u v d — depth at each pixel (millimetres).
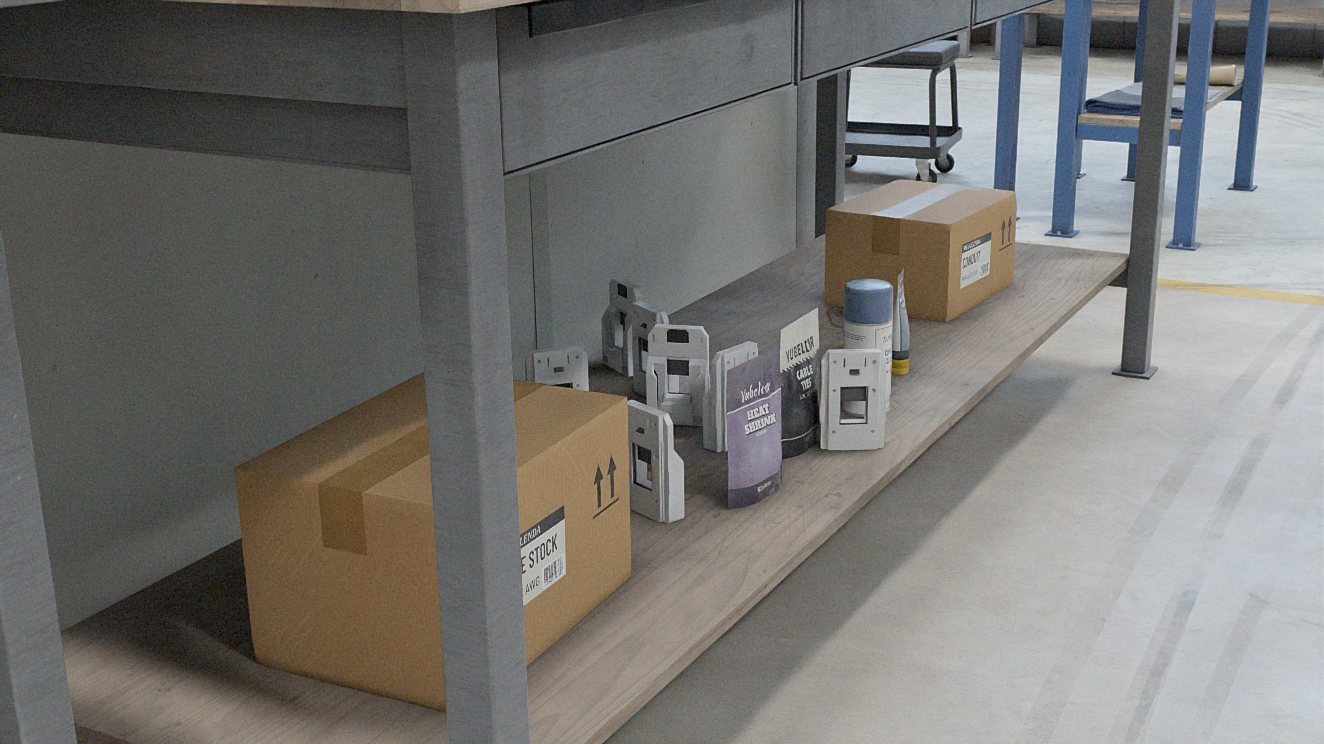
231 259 1875
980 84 6457
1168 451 2632
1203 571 2206
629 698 1469
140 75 1179
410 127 1063
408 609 1434
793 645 2024
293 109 1172
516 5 1064
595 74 1191
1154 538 2311
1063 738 1807
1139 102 4009
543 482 1511
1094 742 1798
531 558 1508
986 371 2340
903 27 1714
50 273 1652
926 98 6141
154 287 1778
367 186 2071
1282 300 3455
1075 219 4203
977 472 2559
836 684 1929
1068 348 3161
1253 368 3027
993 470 2566
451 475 1131
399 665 1458
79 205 1672
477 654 1168
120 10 1170
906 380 2307
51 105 1294
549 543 1536
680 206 2816
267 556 1492
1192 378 2978
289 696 1482
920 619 2085
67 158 1650
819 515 1856
